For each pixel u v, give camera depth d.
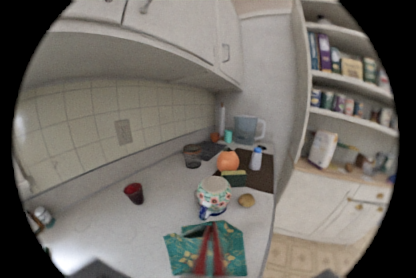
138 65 0.273
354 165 0.362
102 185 0.313
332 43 0.237
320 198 0.440
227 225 0.232
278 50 0.562
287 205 0.607
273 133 0.805
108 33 0.082
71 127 0.200
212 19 0.276
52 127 0.137
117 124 0.358
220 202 0.237
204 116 0.927
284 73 0.613
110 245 0.134
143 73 0.360
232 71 0.529
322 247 0.390
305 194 0.510
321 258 0.302
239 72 0.642
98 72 0.218
